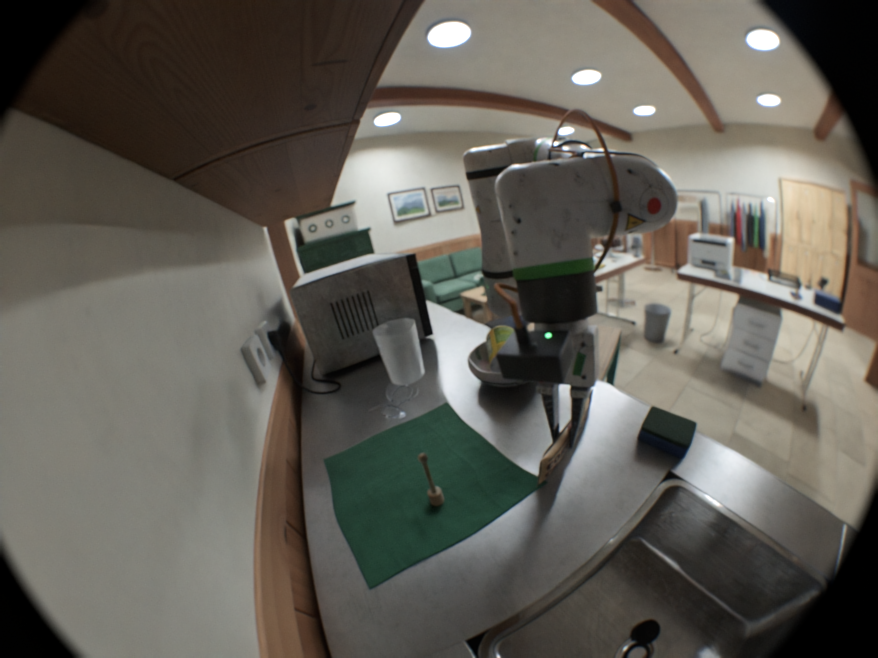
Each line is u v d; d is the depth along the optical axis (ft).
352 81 0.682
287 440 1.651
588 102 7.381
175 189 0.833
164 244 0.740
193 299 0.957
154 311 0.630
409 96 6.299
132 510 0.265
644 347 6.250
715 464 0.693
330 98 0.763
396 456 1.456
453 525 0.981
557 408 1.143
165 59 0.178
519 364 0.795
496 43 4.012
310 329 2.372
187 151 0.646
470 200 12.919
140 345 0.520
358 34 0.419
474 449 1.385
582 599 0.787
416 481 1.260
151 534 0.279
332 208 8.535
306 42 0.389
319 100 0.751
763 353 2.771
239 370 1.301
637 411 1.244
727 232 7.289
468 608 0.616
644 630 0.424
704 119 5.348
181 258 0.887
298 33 0.339
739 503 0.448
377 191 11.083
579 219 0.778
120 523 0.209
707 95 3.345
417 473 1.310
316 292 2.300
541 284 0.879
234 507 0.697
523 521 0.917
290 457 1.555
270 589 0.544
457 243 13.384
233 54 0.309
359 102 0.875
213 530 0.515
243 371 1.355
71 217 0.214
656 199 0.642
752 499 0.408
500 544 0.846
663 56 2.330
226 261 1.521
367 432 1.707
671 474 0.817
